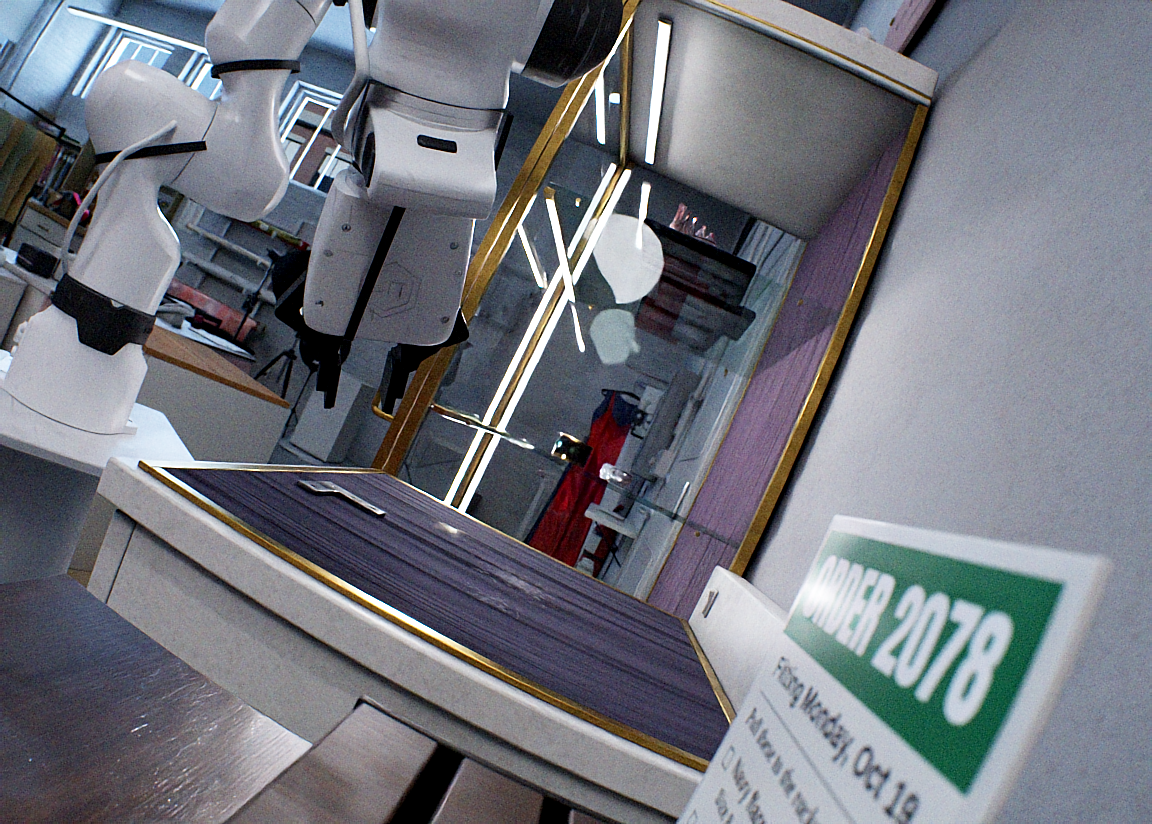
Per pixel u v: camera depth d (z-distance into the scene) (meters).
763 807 0.120
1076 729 0.206
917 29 1.106
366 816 0.124
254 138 0.689
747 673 0.490
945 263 0.590
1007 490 0.337
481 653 0.357
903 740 0.088
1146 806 0.156
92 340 0.626
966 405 0.434
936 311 0.566
